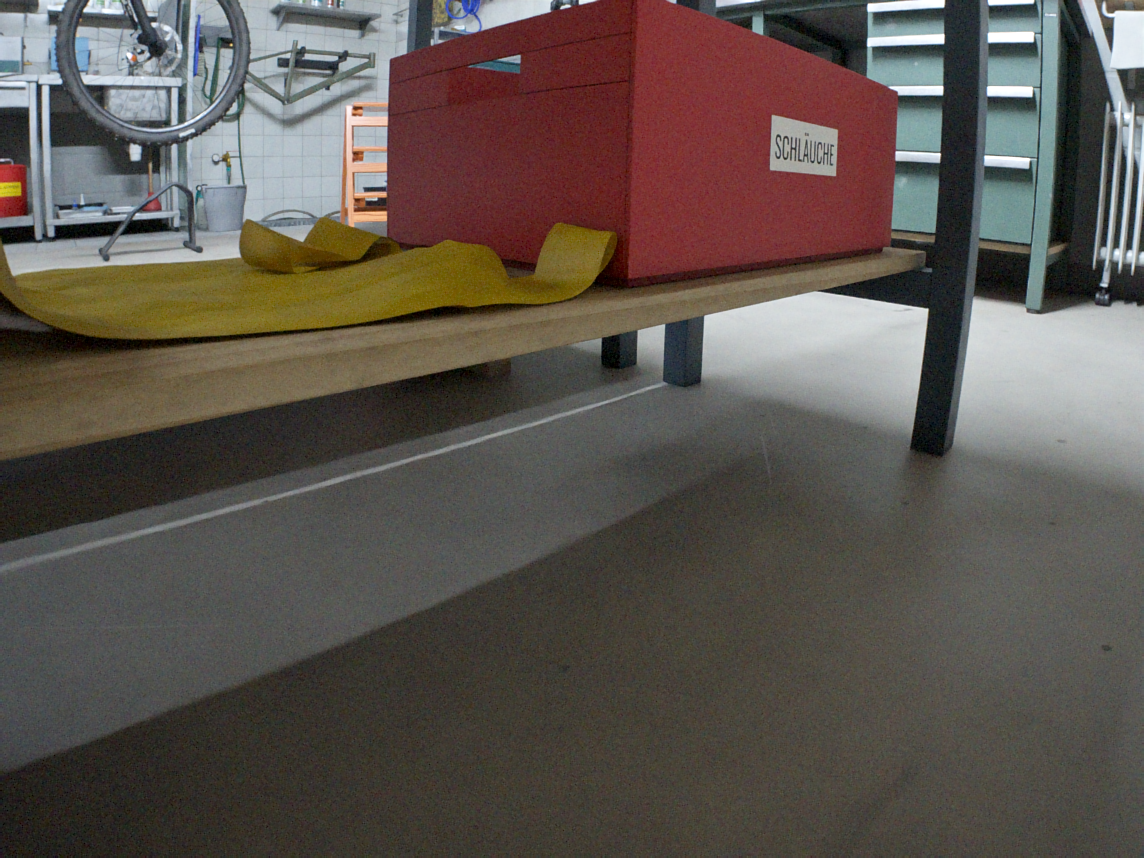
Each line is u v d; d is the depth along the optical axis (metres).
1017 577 0.445
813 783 0.274
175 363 0.198
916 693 0.333
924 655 0.367
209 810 0.223
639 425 0.770
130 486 0.508
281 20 3.951
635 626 0.403
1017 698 0.319
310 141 4.390
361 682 0.327
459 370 0.955
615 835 0.244
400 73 0.528
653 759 0.291
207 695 0.292
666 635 0.395
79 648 0.301
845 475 0.641
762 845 0.239
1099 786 0.249
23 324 0.235
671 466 0.659
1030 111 1.500
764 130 0.460
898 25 1.699
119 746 0.243
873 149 0.609
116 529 0.436
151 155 3.453
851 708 0.325
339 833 0.227
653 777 0.279
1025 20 1.467
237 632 0.349
